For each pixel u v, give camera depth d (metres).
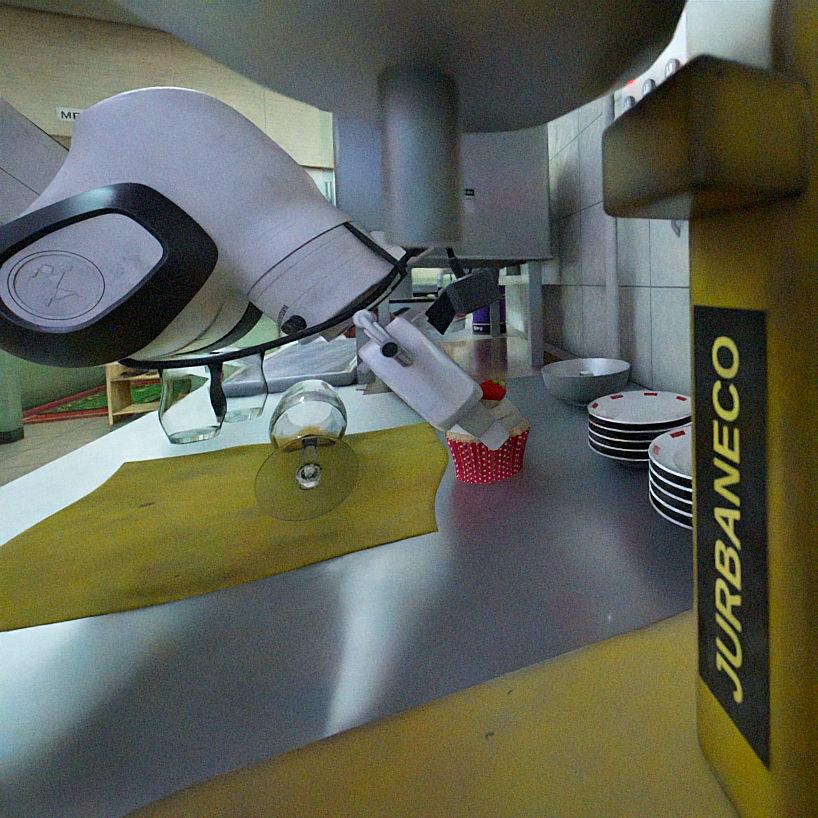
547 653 0.198
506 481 0.368
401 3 0.060
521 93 0.090
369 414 0.563
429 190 0.079
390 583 0.246
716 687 0.127
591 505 0.327
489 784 0.133
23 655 0.202
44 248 0.240
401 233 0.079
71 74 3.225
